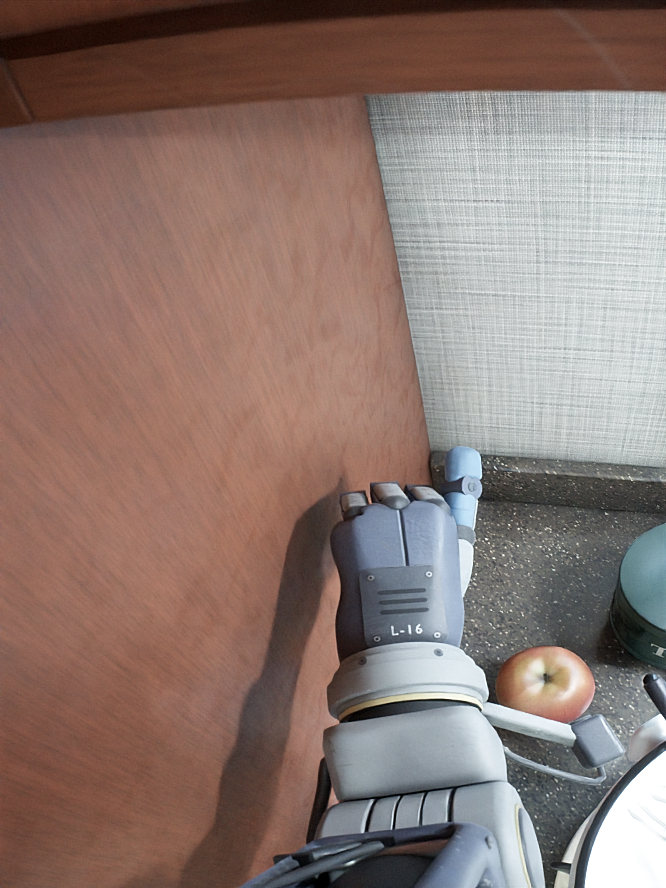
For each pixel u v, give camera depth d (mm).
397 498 363
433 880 169
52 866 206
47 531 200
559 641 600
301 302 358
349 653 336
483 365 588
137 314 231
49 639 204
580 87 97
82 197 197
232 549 314
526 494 688
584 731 331
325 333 394
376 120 430
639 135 395
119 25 104
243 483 318
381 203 466
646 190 424
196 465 277
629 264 473
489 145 426
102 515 224
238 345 300
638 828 422
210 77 109
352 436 457
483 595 643
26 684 195
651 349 530
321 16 97
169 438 257
